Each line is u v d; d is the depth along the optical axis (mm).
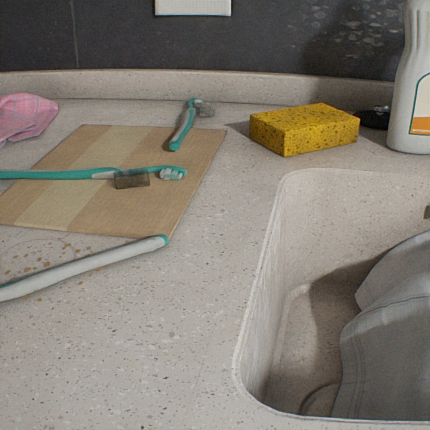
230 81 669
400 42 610
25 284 336
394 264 520
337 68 651
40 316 325
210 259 382
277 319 511
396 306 449
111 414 256
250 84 667
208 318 326
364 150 554
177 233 413
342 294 582
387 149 558
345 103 661
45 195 460
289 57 652
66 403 261
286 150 529
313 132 532
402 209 521
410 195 510
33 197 457
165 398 267
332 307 563
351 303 568
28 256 384
